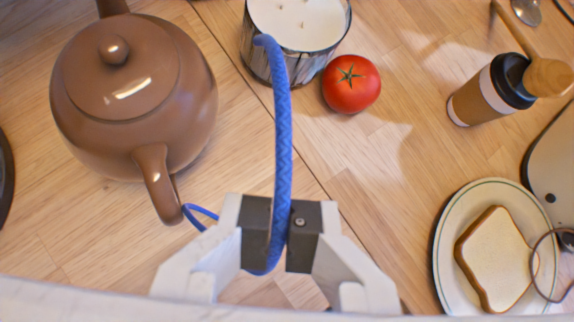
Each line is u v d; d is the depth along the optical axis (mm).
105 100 219
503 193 405
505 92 331
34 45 339
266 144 372
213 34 386
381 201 386
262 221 98
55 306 59
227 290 333
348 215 375
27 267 297
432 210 398
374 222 380
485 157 431
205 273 79
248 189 358
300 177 372
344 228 371
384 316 67
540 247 405
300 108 389
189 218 249
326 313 67
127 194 331
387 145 402
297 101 390
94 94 218
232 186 355
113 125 229
